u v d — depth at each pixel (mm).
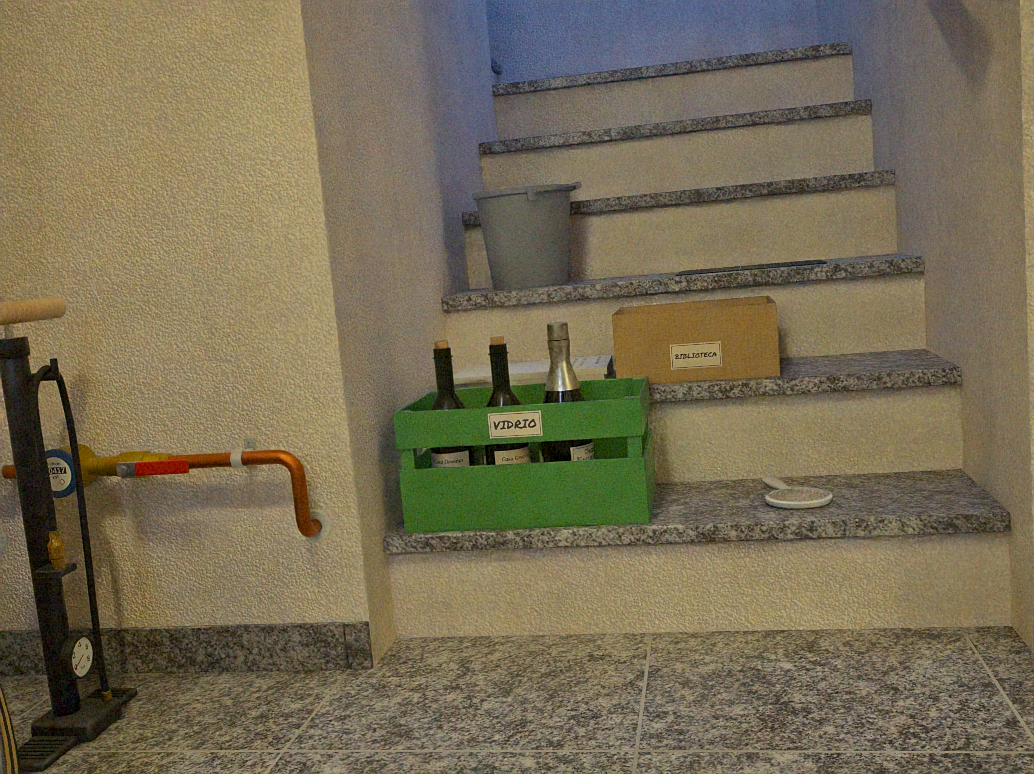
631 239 2390
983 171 1563
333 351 1575
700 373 1884
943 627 1591
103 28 1566
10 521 1716
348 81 1697
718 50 3521
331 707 1502
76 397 1663
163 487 1658
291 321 1580
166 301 1612
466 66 2599
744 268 2160
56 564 1426
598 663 1572
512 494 1679
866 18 2497
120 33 1563
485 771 1277
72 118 1596
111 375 1646
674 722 1360
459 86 2506
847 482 1790
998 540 1560
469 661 1625
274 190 1555
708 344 1872
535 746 1329
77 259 1628
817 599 1620
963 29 1626
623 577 1670
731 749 1276
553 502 1669
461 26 2572
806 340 2091
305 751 1374
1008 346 1492
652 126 2588
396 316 1874
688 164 2605
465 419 1675
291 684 1599
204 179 1572
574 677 1529
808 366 1947
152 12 1549
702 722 1353
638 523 1650
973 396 1710
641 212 2377
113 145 1590
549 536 1661
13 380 1423
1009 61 1403
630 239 2390
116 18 1560
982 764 1192
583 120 2899
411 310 1972
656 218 2373
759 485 1824
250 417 1615
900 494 1683
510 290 2188
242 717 1497
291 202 1553
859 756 1233
